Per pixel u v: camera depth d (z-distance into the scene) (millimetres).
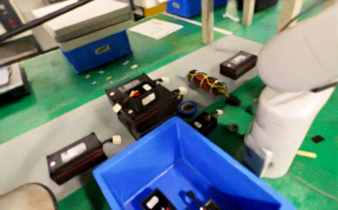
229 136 550
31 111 762
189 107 660
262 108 354
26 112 762
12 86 809
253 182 305
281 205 274
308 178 436
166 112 521
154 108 485
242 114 605
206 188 442
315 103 317
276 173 431
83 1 282
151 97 480
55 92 842
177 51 977
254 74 752
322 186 420
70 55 870
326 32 209
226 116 608
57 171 486
